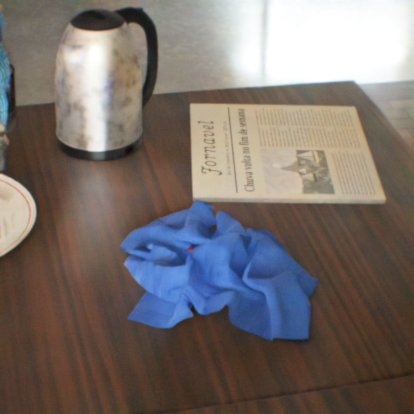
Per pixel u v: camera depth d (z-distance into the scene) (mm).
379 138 1598
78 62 1437
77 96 1458
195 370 1123
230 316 1190
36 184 1450
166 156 1529
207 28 3948
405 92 3514
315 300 1238
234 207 1413
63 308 1210
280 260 1273
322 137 1577
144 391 1091
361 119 1652
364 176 1479
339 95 1725
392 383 1111
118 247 1322
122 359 1135
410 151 1565
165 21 4000
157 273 1227
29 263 1286
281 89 1738
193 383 1105
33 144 1550
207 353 1148
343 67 3674
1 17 1419
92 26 1430
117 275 1270
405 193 1458
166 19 4018
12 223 1341
